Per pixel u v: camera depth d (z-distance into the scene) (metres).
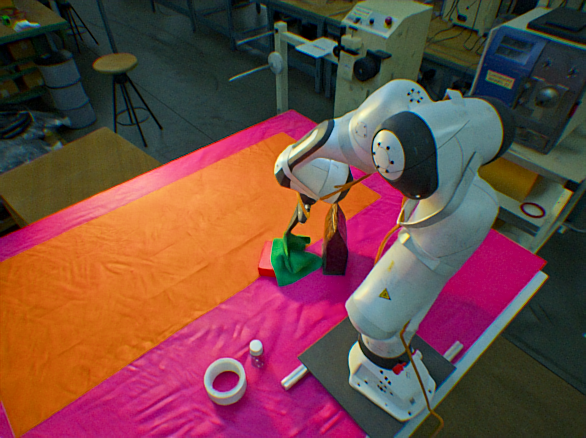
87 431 0.924
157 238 1.360
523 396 1.849
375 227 1.397
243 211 1.455
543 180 2.240
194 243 1.343
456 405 1.823
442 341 1.086
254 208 1.466
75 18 5.616
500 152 0.561
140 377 1.016
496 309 1.158
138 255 1.306
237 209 1.462
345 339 1.063
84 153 2.092
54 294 1.197
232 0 6.114
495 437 1.724
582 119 2.018
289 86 4.082
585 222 2.674
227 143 1.768
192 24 5.124
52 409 0.958
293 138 1.795
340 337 1.068
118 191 1.538
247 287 1.216
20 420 0.939
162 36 5.088
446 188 0.536
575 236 2.582
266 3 3.877
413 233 0.608
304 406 0.965
